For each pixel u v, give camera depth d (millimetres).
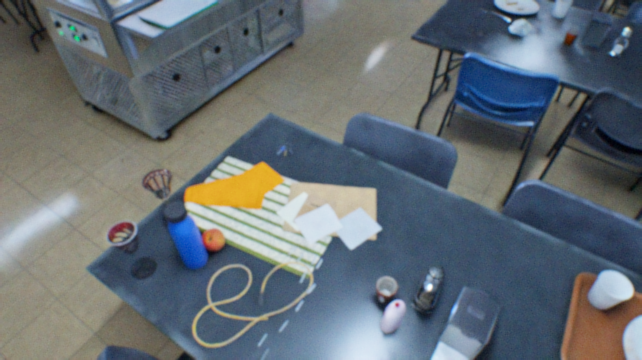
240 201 1345
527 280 1157
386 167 1473
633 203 2298
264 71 3254
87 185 2410
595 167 2499
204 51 2672
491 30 2192
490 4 2419
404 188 1403
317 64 3323
